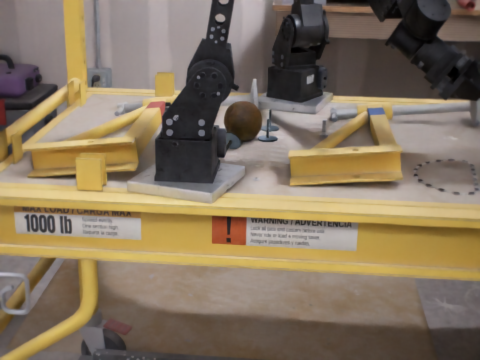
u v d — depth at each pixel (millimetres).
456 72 1277
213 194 1168
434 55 1264
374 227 1185
